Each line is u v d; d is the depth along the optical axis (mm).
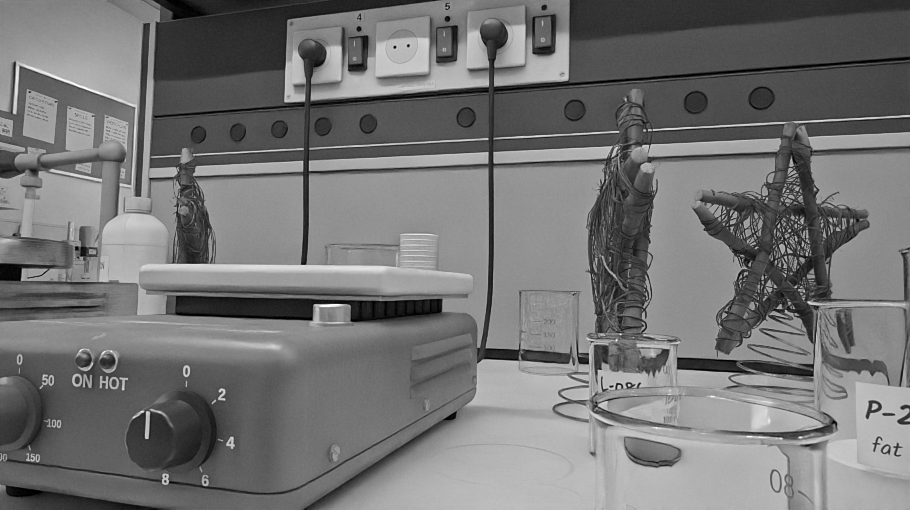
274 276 329
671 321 769
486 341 788
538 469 328
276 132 951
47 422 247
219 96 988
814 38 739
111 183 1020
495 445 376
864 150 719
